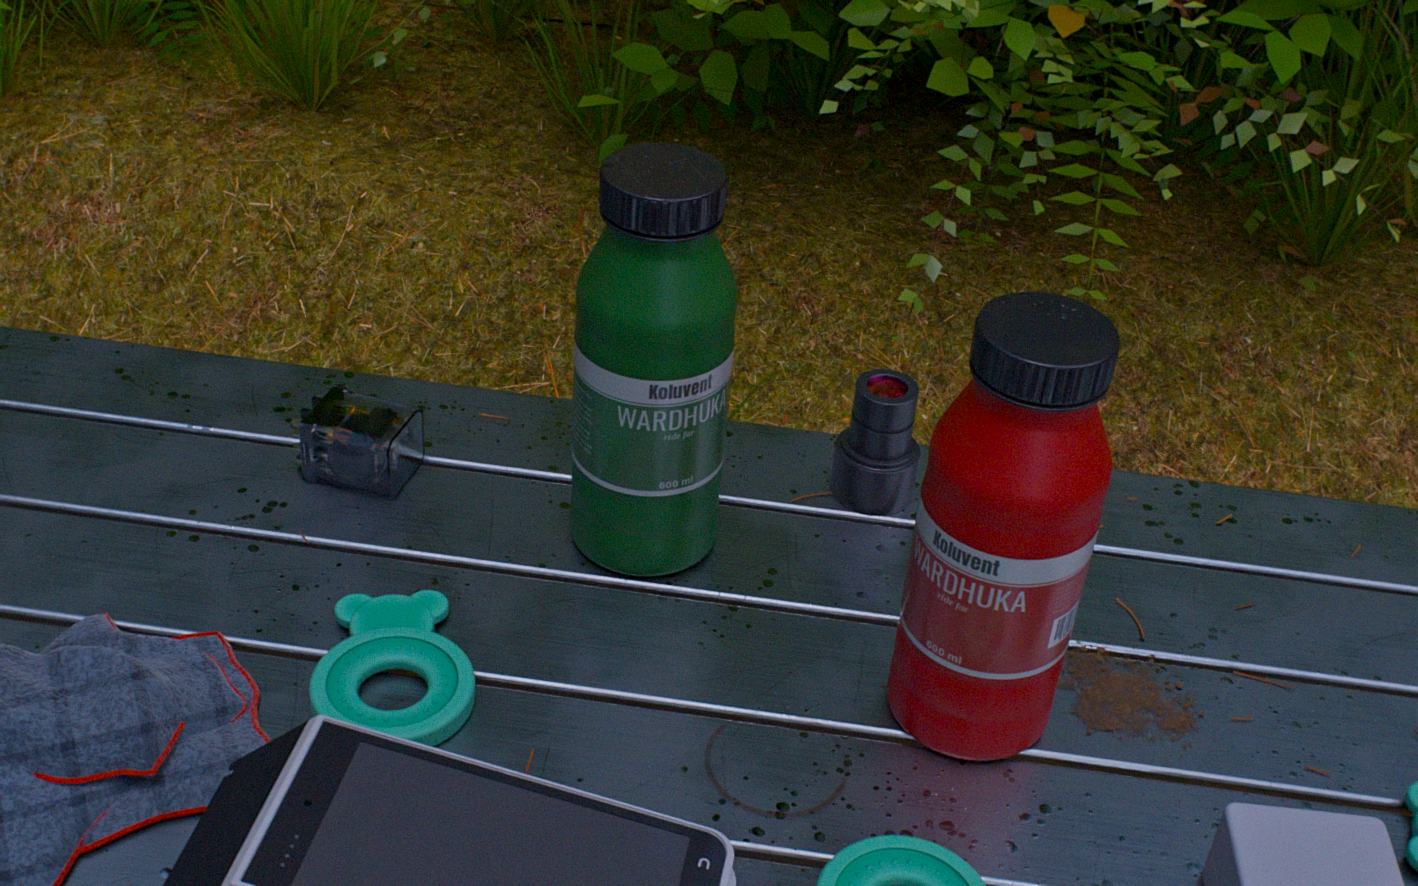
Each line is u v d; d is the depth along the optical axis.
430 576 0.804
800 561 0.832
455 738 0.722
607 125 2.235
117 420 0.889
